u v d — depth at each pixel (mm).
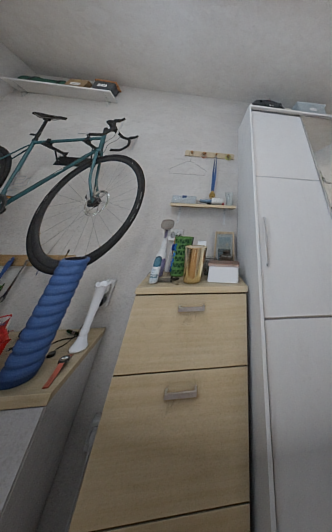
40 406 566
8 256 1036
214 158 1727
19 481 509
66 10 1380
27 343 647
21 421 544
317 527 492
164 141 1750
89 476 531
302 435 579
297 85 2045
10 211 1184
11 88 1796
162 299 797
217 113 2137
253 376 702
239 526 524
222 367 708
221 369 701
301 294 812
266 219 998
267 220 996
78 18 1433
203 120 2023
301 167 1273
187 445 589
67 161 1455
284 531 481
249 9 1328
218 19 1402
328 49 1609
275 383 637
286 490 517
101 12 1384
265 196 1084
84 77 2046
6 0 1329
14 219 1161
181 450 582
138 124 1826
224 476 567
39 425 555
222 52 1677
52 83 1714
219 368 703
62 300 738
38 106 1751
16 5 1359
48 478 641
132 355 685
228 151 1809
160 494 533
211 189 1482
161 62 1810
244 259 1049
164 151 1679
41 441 575
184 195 1324
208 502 537
